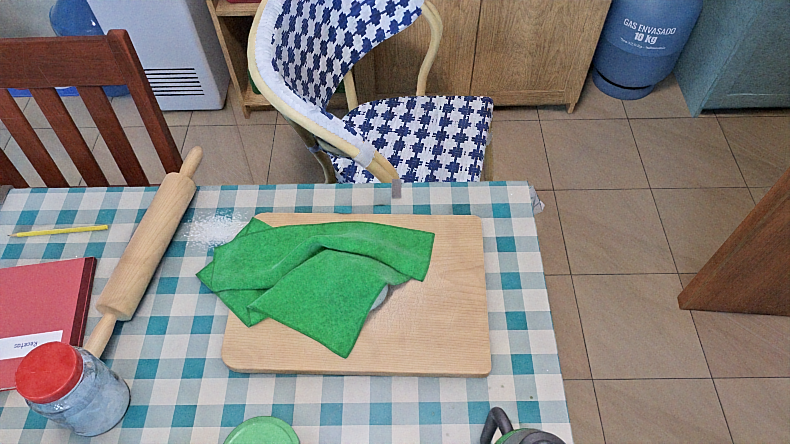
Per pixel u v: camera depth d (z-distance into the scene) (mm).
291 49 1250
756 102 2055
